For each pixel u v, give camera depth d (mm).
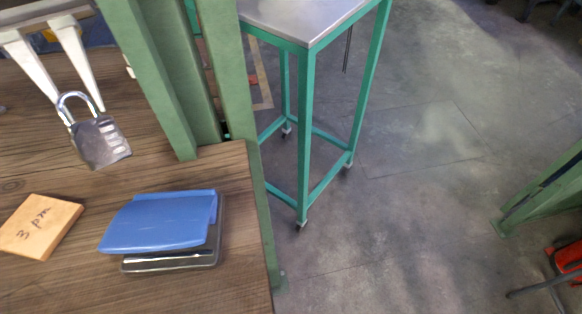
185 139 424
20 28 335
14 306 338
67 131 346
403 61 2285
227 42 358
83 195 424
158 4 308
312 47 659
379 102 2003
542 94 2088
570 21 2705
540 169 1695
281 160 1694
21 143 478
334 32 713
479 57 2339
